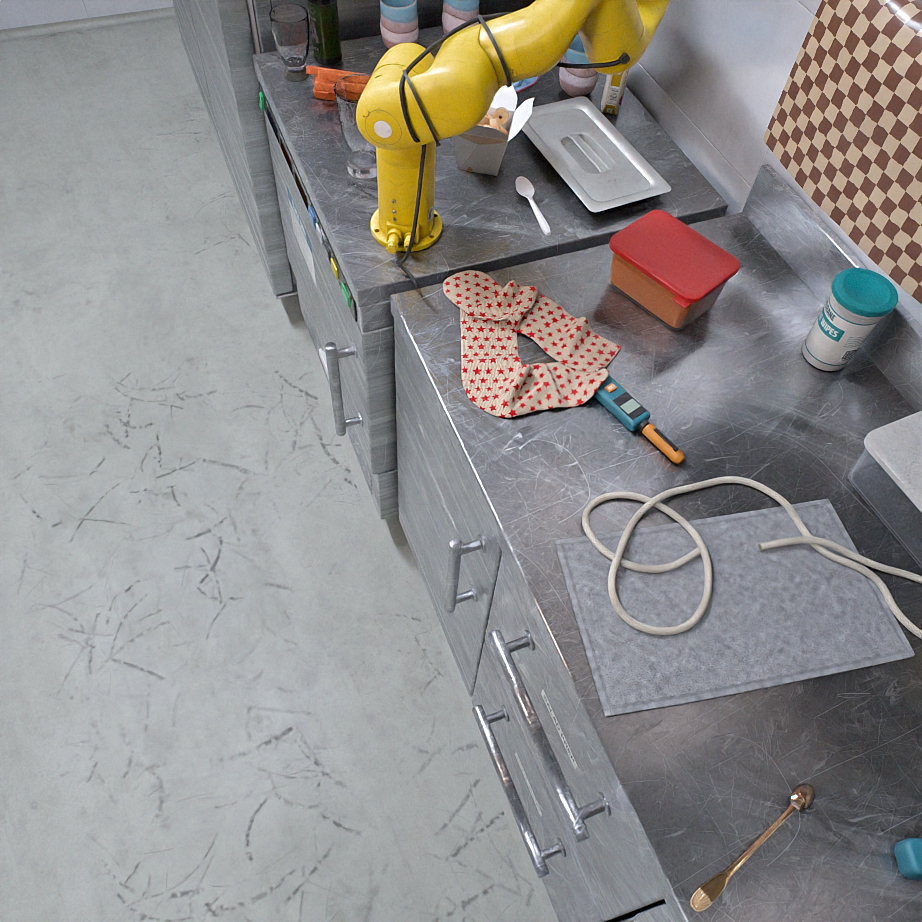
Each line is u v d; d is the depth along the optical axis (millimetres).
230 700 1784
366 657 1856
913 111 796
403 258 1252
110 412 2209
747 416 1204
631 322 1302
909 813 895
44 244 2566
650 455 1154
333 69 1594
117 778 1680
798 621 1015
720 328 1305
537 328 1272
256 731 1749
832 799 899
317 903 1571
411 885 1597
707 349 1277
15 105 2971
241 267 2555
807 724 945
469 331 1265
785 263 1403
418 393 1330
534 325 1274
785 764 918
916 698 970
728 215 1469
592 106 1603
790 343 1294
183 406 2234
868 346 1280
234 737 1740
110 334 2368
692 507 1107
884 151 842
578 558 1049
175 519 2032
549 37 1037
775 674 974
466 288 1320
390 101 1083
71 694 1773
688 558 1047
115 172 2786
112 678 1797
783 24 1285
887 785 911
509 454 1141
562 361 1238
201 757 1713
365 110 1104
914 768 923
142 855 1602
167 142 2895
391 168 1252
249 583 1945
